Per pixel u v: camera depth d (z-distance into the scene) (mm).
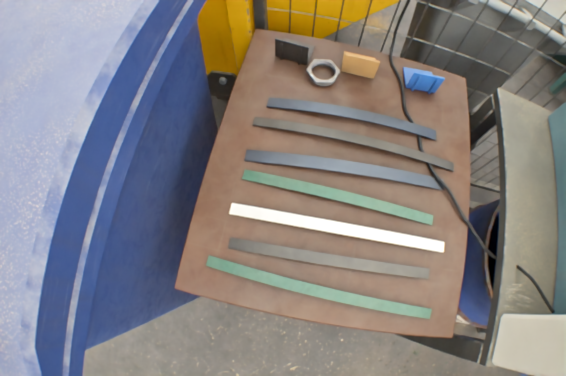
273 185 479
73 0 272
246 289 442
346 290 444
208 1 744
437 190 490
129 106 289
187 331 1145
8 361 172
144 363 1093
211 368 1103
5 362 172
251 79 542
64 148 216
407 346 1139
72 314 244
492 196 1330
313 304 438
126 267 417
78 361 247
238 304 435
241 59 764
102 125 251
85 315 265
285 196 482
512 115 512
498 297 418
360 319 432
